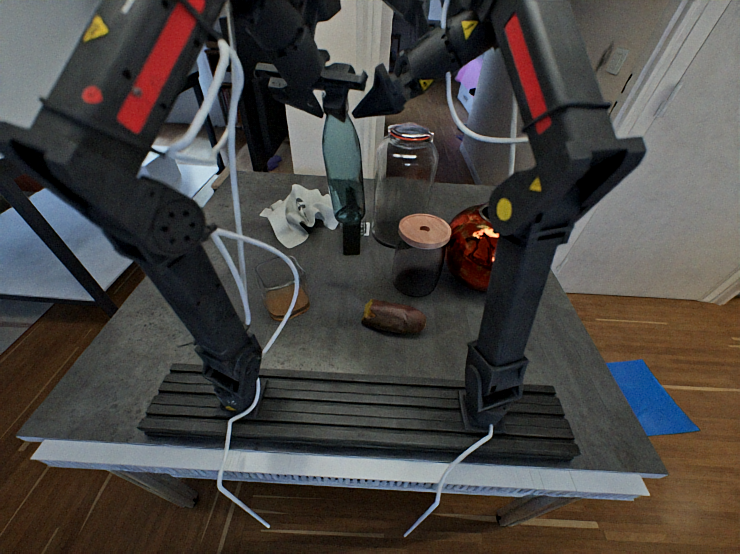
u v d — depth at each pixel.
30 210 1.039
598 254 1.613
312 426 0.518
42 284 1.392
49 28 1.041
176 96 0.249
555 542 0.997
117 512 1.003
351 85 0.391
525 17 0.284
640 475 0.528
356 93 1.125
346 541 0.976
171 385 0.551
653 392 1.389
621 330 1.643
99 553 0.931
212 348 0.409
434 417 0.531
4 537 0.948
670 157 1.252
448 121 4.051
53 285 1.391
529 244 0.328
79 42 0.218
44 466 1.085
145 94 0.229
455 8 0.375
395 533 0.996
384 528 1.004
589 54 1.383
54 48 1.062
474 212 0.724
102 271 1.468
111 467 0.518
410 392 0.561
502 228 0.341
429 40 0.394
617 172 0.277
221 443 0.523
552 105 0.274
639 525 1.039
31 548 0.933
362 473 0.503
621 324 1.673
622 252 1.598
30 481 1.052
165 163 2.014
